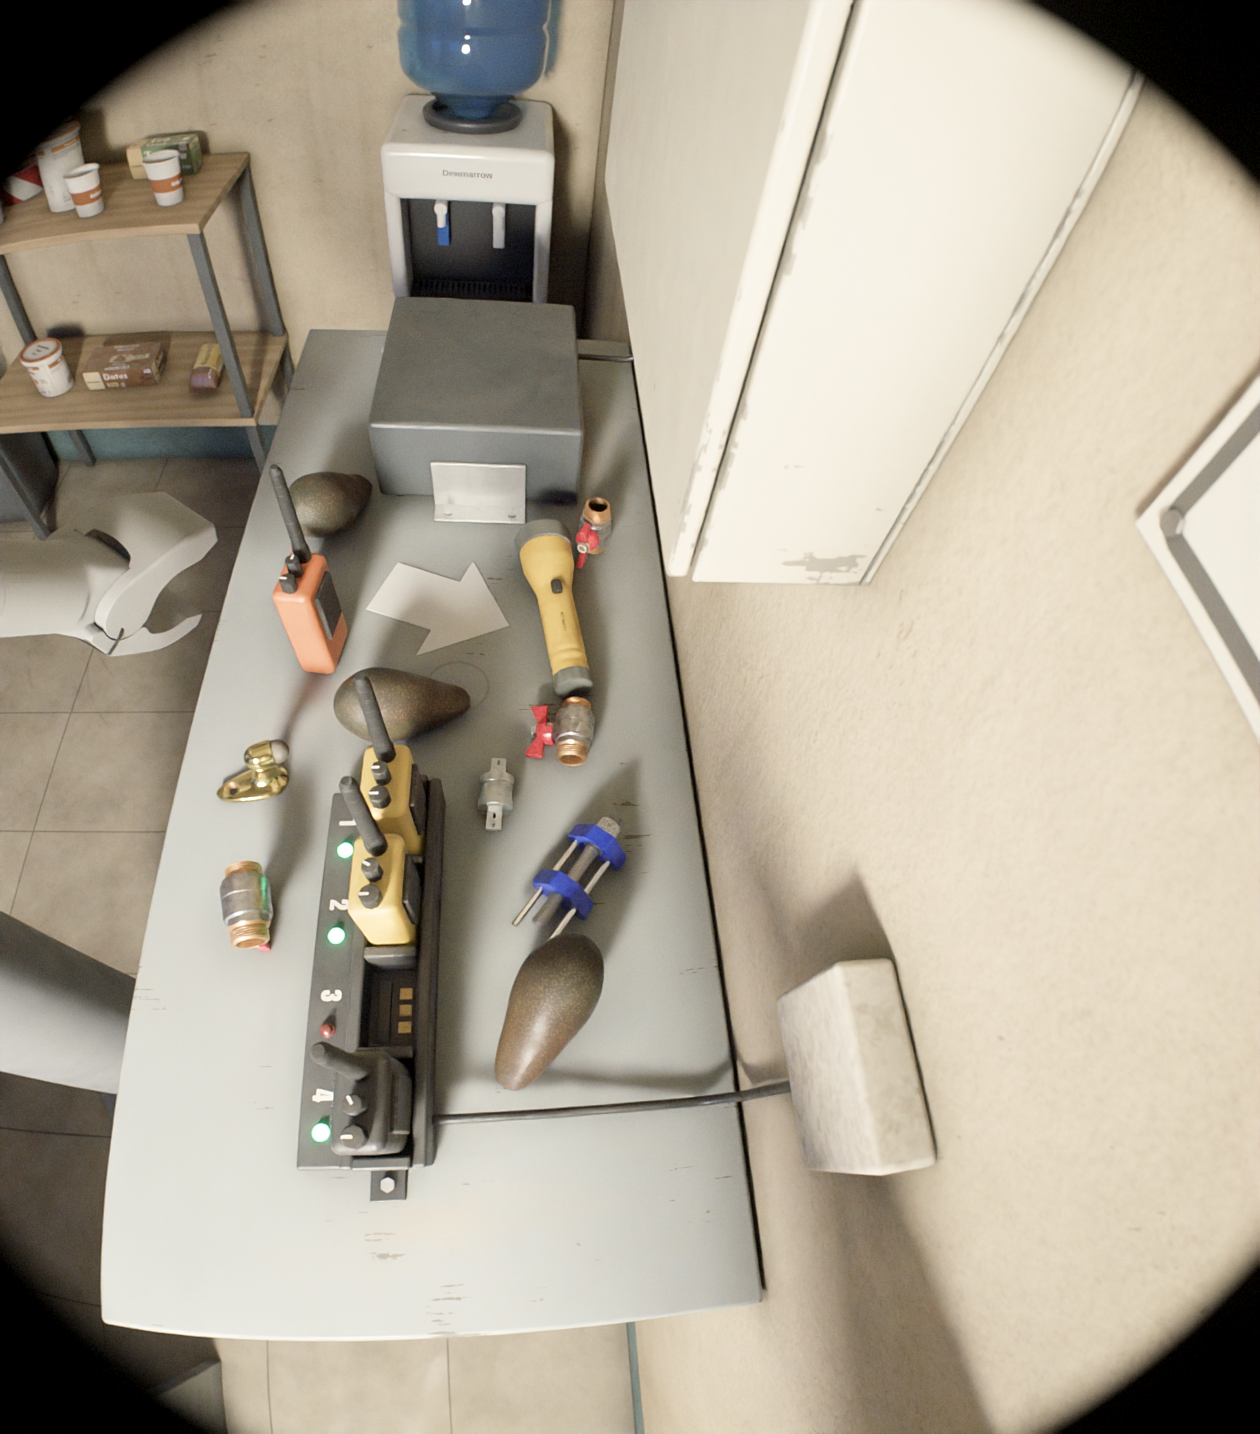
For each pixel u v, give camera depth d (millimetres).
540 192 1228
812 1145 324
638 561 792
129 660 1641
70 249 1447
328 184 1440
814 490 281
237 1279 417
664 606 763
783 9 162
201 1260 419
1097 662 199
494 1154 482
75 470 1938
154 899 538
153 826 1447
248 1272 421
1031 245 198
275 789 593
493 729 658
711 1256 465
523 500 800
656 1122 507
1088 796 202
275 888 557
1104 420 191
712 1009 554
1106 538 194
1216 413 155
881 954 325
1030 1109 221
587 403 928
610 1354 1086
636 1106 499
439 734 648
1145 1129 174
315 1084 468
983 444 248
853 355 230
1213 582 156
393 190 1196
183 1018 497
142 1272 407
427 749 638
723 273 226
